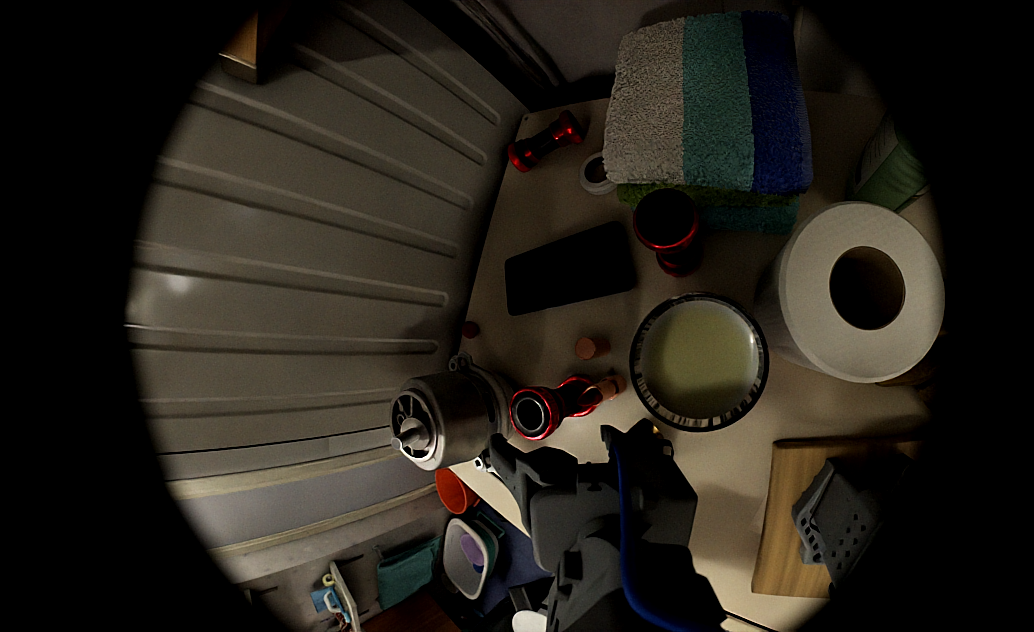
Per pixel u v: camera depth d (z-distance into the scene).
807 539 0.115
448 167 0.319
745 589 0.148
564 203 0.311
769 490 0.156
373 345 0.301
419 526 1.232
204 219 0.135
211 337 0.157
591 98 0.411
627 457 0.102
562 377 0.291
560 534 0.084
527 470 0.104
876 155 0.093
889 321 0.076
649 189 0.193
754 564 0.151
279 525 0.727
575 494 0.084
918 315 0.066
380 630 0.950
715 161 0.133
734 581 0.156
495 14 0.262
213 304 0.154
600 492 0.083
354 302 0.269
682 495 0.082
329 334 0.252
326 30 0.154
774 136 0.112
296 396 0.231
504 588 1.342
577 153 0.307
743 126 0.122
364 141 0.229
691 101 0.138
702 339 0.134
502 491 0.322
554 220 0.317
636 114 0.161
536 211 0.334
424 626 1.077
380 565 0.956
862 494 0.073
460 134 0.316
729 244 0.206
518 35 0.297
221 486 0.557
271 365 0.205
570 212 0.305
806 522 0.119
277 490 0.731
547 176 0.330
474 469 0.355
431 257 0.337
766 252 0.187
